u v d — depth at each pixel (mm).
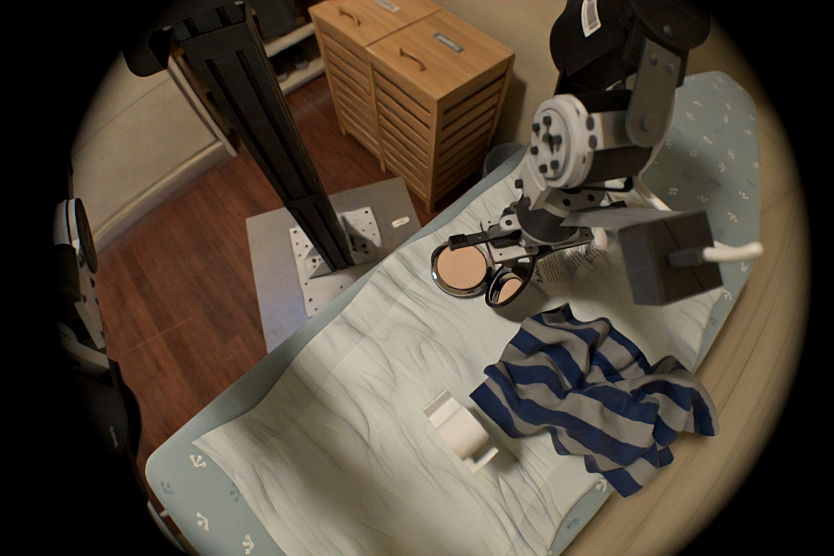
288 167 445
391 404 348
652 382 316
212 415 334
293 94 1663
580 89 226
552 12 863
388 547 297
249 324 1230
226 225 1376
